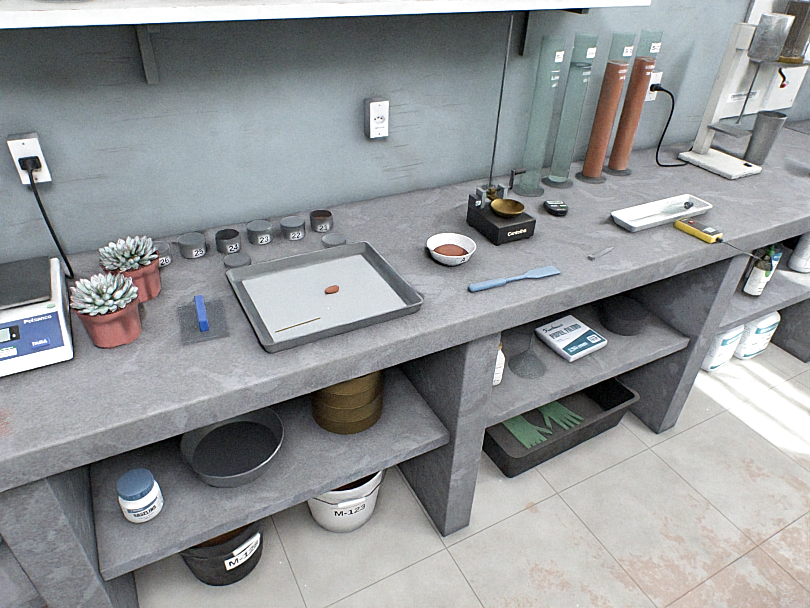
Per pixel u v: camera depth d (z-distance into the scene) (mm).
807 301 2507
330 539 1770
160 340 1127
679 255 1510
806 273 2339
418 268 1395
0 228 1286
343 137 1571
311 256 1380
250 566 1648
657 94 2078
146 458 1430
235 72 1350
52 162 1266
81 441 927
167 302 1234
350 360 1125
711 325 1906
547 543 1789
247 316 1204
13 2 969
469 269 1401
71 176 1299
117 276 1118
